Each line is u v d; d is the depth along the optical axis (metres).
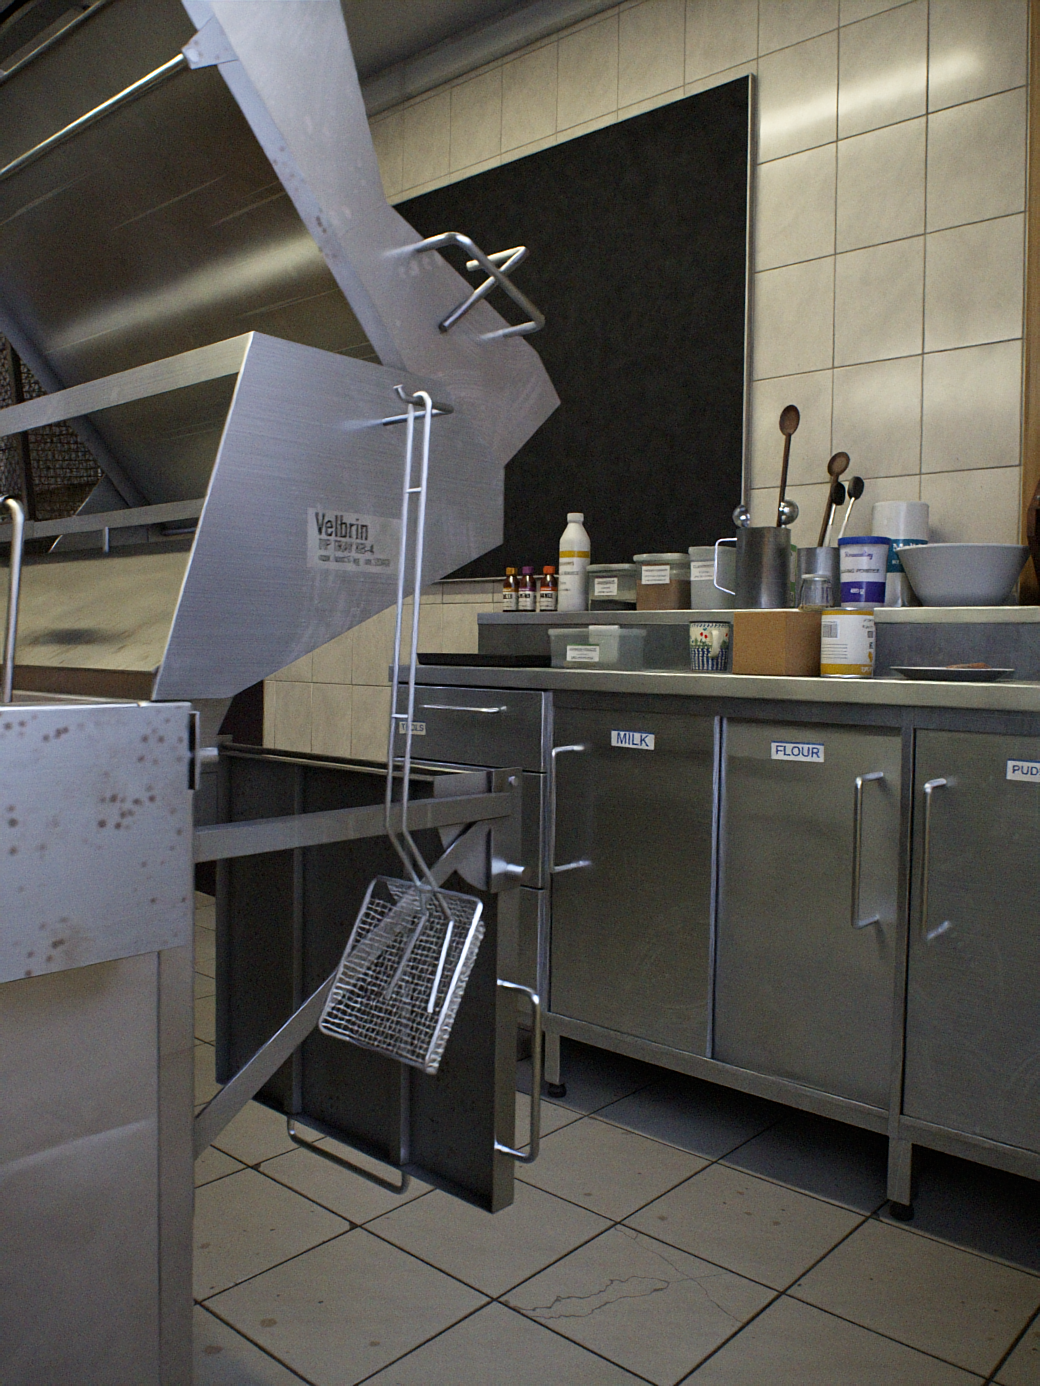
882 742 1.836
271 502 0.906
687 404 2.700
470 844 1.127
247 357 0.883
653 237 2.758
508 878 1.173
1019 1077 1.676
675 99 2.706
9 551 1.922
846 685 1.828
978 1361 1.455
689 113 2.682
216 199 1.001
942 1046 1.755
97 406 1.054
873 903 1.850
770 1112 2.265
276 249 1.006
